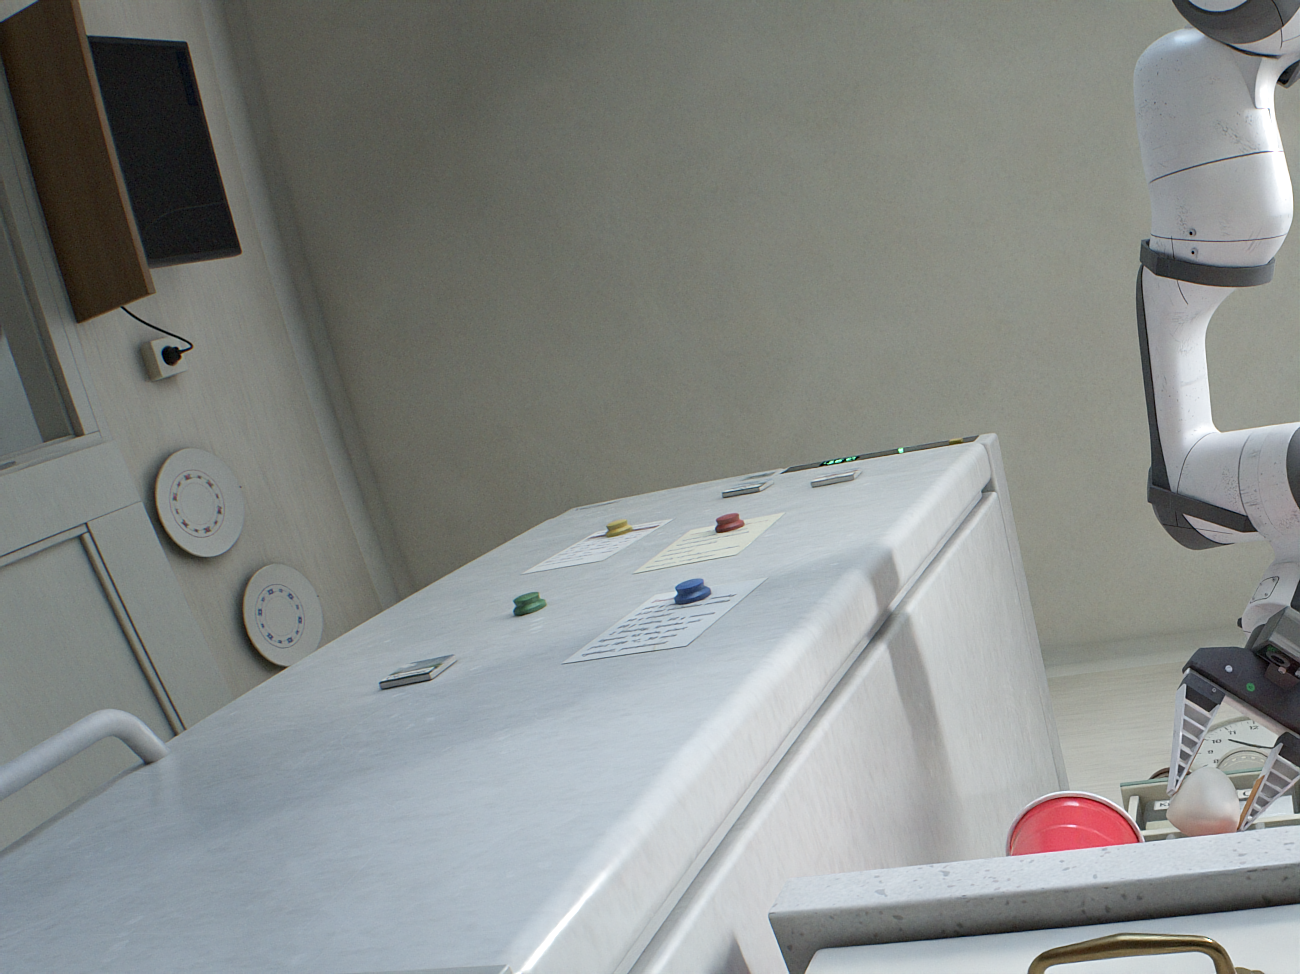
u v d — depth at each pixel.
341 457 2.272
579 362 2.246
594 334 2.221
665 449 2.331
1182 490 0.954
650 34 1.960
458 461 2.336
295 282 2.123
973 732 1.130
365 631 0.974
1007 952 0.554
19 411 2.247
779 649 0.717
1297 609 0.916
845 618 0.817
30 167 1.444
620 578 0.972
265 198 2.021
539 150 2.051
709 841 0.604
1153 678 2.364
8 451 2.292
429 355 2.230
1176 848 0.583
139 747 0.710
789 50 1.984
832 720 0.773
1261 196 0.820
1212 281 0.853
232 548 1.946
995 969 0.542
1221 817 0.829
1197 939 0.498
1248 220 0.824
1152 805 1.572
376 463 2.335
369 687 0.795
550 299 2.186
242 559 1.972
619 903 0.489
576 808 0.534
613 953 0.479
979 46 1.987
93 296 1.551
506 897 0.460
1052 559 2.435
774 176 2.089
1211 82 0.787
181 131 1.664
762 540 1.011
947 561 1.104
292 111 1.984
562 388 2.270
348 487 2.293
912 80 2.013
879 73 2.007
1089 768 2.028
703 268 2.166
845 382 2.271
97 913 0.497
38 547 1.435
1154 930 0.555
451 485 2.361
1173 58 0.785
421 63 1.960
